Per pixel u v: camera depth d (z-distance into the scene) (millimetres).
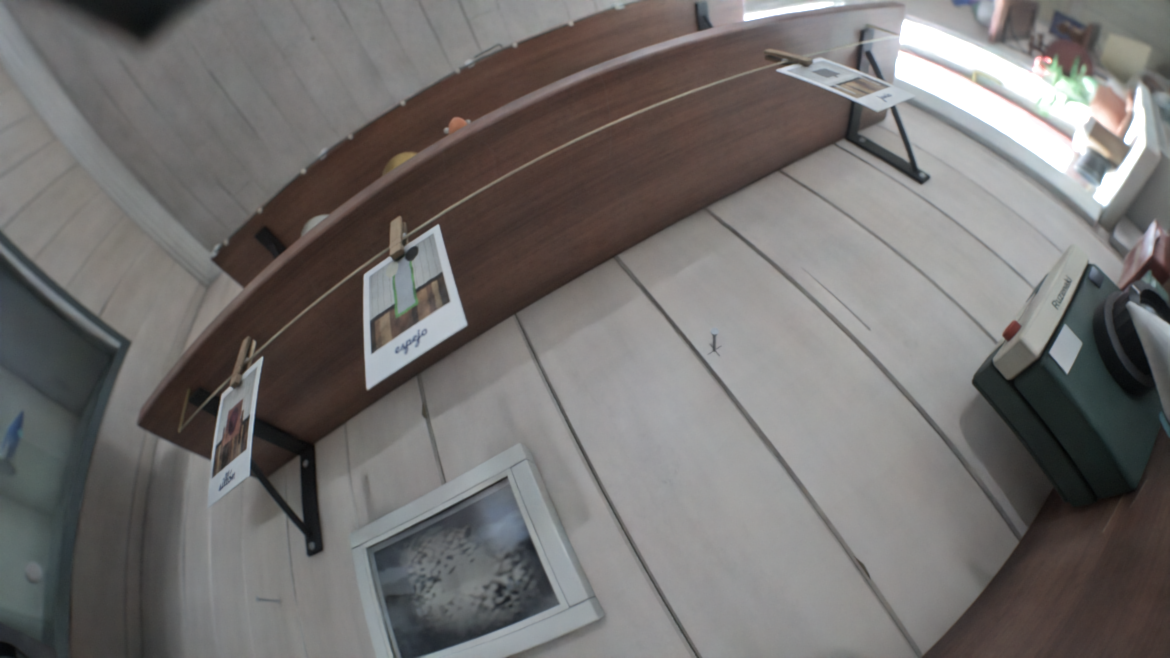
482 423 290
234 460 137
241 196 751
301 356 249
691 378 270
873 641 144
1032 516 139
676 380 272
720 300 300
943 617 135
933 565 155
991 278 238
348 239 214
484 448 278
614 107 242
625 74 226
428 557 221
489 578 207
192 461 372
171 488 355
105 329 253
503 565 210
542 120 226
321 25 590
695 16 460
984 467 171
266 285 197
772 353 263
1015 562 123
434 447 290
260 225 376
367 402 322
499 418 289
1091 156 228
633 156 280
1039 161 274
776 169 368
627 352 295
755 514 208
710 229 346
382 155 418
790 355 259
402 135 414
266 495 301
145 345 490
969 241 265
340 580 236
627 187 300
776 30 239
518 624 186
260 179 759
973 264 251
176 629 211
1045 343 116
